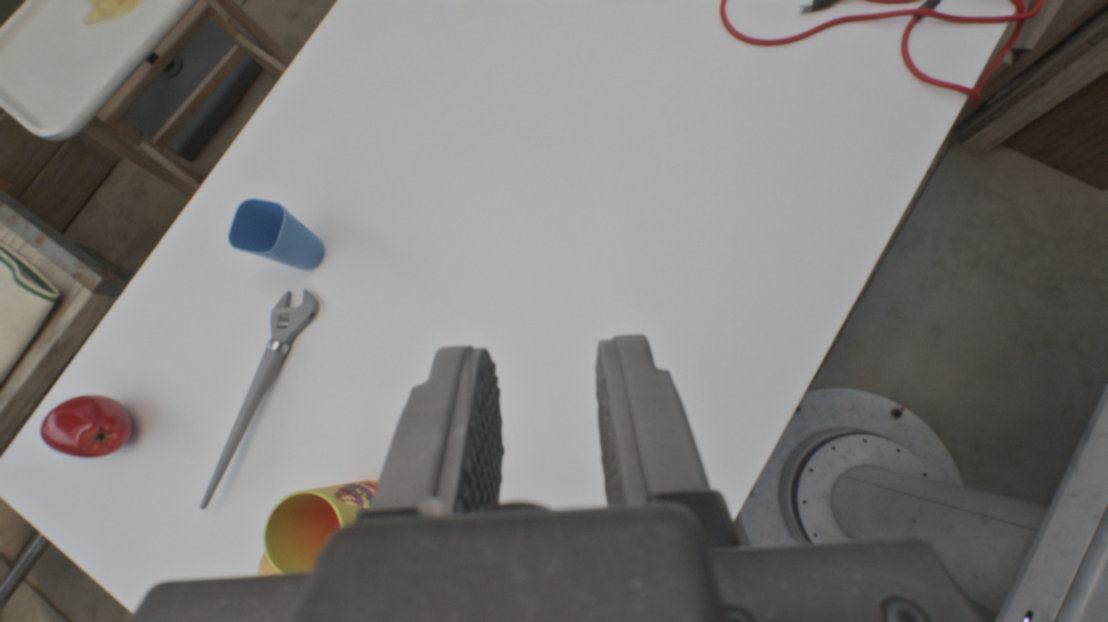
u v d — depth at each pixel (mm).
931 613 51
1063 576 482
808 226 593
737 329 579
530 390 590
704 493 70
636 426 83
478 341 607
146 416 632
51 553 1418
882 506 920
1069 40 1037
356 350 620
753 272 590
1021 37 1102
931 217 1347
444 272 628
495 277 620
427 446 82
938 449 1199
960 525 726
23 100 747
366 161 668
